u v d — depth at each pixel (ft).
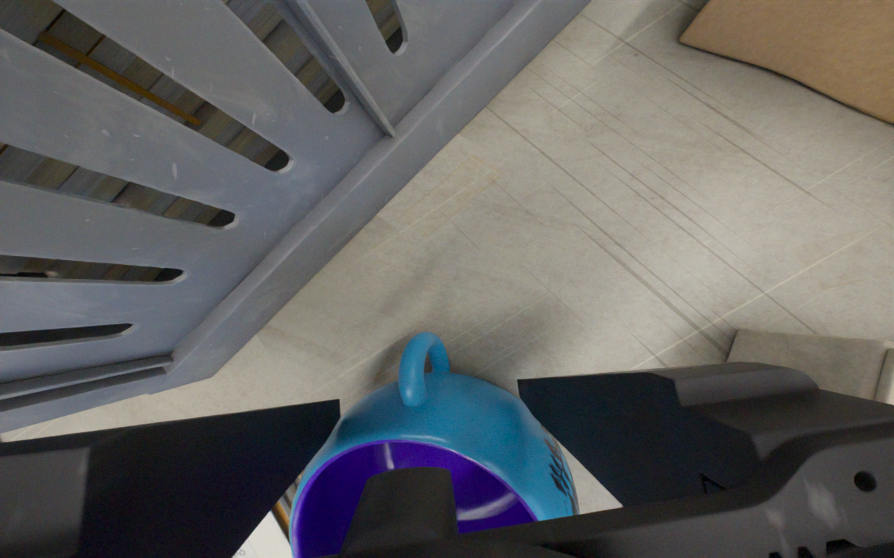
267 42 0.450
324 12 0.268
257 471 0.215
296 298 0.564
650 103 0.475
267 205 0.388
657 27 0.489
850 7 0.338
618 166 0.473
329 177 0.429
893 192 0.395
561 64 0.515
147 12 0.196
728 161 0.441
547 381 0.294
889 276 0.384
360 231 0.554
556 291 0.467
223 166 0.308
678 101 0.467
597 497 0.419
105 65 0.348
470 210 0.515
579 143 0.491
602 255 0.460
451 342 0.491
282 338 0.559
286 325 0.560
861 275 0.390
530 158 0.505
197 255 0.369
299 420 0.270
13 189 0.214
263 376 0.556
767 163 0.430
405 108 0.432
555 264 0.473
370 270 0.539
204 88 0.248
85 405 0.390
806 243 0.408
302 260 0.488
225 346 0.521
